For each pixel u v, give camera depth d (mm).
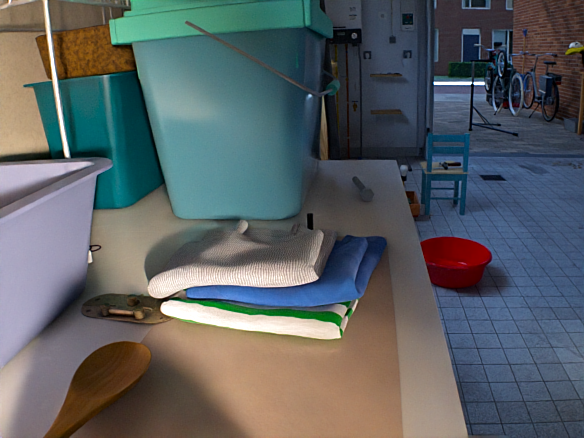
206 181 577
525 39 8760
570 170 4125
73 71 630
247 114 532
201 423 259
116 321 373
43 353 329
